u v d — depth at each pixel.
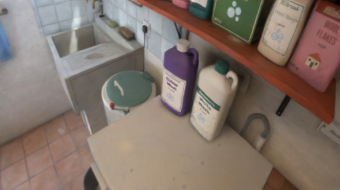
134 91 0.967
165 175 0.572
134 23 1.220
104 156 0.587
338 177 0.505
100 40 1.580
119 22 1.404
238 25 0.499
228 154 0.658
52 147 1.558
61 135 1.671
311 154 0.564
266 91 0.640
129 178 0.546
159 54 1.108
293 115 0.580
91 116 1.202
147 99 0.965
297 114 0.567
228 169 0.612
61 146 1.585
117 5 1.335
